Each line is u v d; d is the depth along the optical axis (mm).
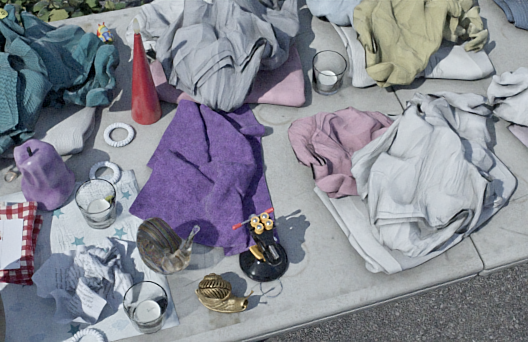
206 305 1072
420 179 1123
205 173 1185
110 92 1250
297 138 1221
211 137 1249
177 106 1299
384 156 1124
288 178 1224
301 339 1688
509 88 1299
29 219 1099
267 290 1099
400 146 1122
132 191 1184
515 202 1230
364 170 1131
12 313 1043
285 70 1345
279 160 1245
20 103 1165
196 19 1236
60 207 1156
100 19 1416
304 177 1228
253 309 1079
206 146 1232
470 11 1399
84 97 1237
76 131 1213
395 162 1112
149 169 1214
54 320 1019
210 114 1253
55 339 1025
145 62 1160
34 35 1238
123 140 1234
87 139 1241
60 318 1031
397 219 1088
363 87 1360
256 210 1177
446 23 1351
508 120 1306
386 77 1301
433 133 1108
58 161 1108
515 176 1263
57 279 1076
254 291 1096
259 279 1099
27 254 1063
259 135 1258
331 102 1331
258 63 1231
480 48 1380
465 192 1109
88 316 1039
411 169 1108
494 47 1453
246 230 1147
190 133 1248
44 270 1071
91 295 1015
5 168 1193
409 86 1370
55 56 1226
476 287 1802
